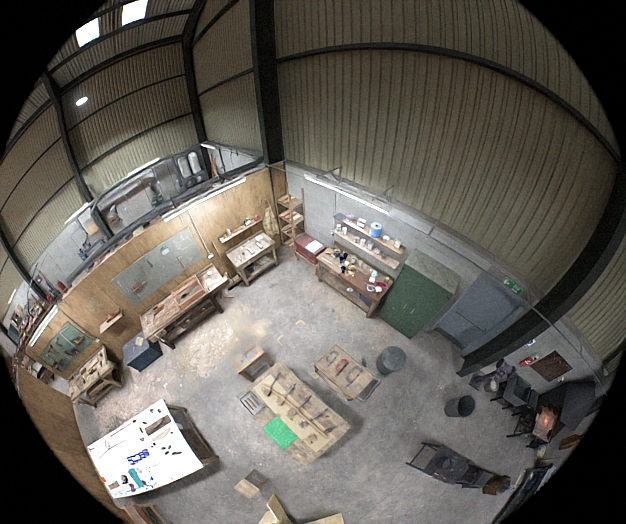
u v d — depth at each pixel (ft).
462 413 7.101
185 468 4.238
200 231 11.832
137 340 9.781
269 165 12.598
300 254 16.320
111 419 5.752
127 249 8.228
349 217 11.552
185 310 10.913
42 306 6.270
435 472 4.046
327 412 7.276
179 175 22.701
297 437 6.396
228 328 12.950
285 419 7.040
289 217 15.905
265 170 13.161
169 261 10.888
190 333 12.453
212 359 11.206
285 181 15.096
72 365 5.353
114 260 7.711
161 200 22.961
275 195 14.836
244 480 4.773
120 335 9.352
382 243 10.480
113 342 8.896
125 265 8.442
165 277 11.106
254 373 10.718
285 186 15.386
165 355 10.943
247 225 14.152
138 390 8.474
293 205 14.503
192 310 11.799
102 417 5.410
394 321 11.992
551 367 4.036
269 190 14.440
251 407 7.297
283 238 18.600
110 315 8.088
